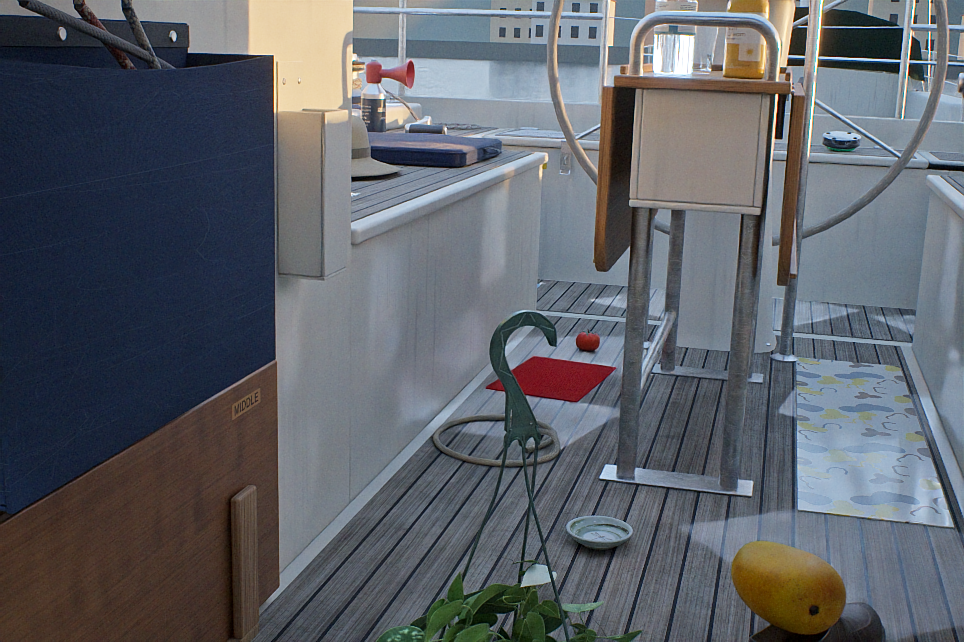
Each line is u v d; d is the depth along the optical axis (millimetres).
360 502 1844
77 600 1048
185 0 1214
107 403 937
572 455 2078
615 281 3621
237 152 1125
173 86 1005
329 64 1611
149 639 1183
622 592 1558
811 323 3164
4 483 837
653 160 1801
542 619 1081
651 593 1557
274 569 1485
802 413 2353
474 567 1619
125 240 931
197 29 1244
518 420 1013
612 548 1695
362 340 1844
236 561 1348
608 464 2039
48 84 834
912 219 3365
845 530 1783
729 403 1901
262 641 1399
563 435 2184
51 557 1003
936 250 2669
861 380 2608
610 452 2100
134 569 1143
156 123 975
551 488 1919
